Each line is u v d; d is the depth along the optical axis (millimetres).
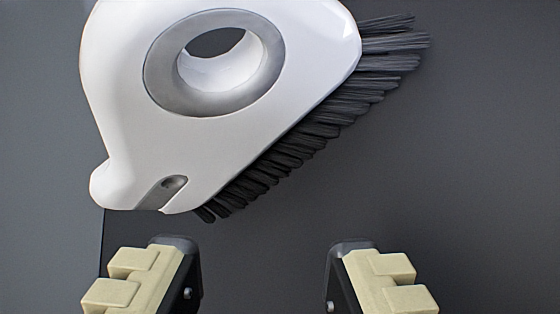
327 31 118
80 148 397
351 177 181
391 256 86
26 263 349
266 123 152
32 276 352
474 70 145
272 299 209
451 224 145
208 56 292
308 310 190
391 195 165
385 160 169
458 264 141
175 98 120
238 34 266
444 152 150
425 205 153
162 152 145
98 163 410
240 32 264
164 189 172
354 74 154
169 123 130
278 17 105
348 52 130
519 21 135
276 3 101
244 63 129
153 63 104
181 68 119
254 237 227
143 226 337
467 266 138
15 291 340
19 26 360
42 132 370
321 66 132
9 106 349
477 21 147
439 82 155
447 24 155
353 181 180
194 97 123
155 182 163
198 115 132
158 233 315
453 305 140
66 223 380
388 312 71
